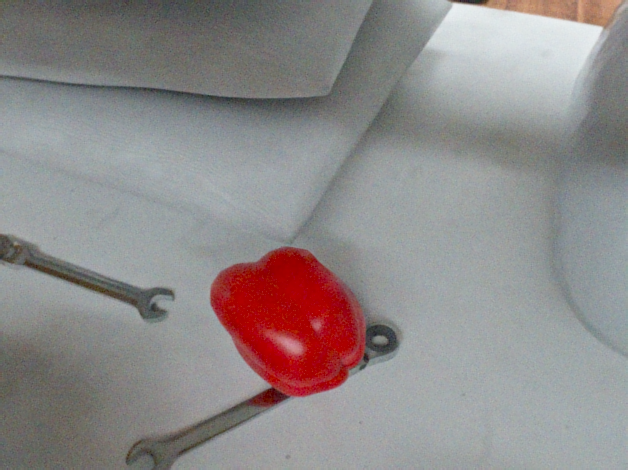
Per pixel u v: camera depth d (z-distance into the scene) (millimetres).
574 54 609
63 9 367
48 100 451
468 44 629
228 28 340
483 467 318
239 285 329
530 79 578
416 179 483
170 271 429
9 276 434
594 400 340
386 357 366
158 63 357
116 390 364
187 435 336
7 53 386
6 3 382
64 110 442
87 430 345
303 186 394
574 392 345
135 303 403
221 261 434
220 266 430
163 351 383
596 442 322
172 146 406
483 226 443
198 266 431
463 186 475
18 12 377
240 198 387
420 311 394
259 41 336
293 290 320
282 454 331
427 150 508
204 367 373
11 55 386
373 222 452
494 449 325
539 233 436
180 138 407
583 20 1132
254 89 349
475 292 402
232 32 339
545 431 330
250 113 415
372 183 482
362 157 505
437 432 335
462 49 622
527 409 340
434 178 483
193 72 353
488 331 380
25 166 526
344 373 327
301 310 313
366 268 422
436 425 338
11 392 365
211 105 418
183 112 418
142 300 404
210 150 399
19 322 404
